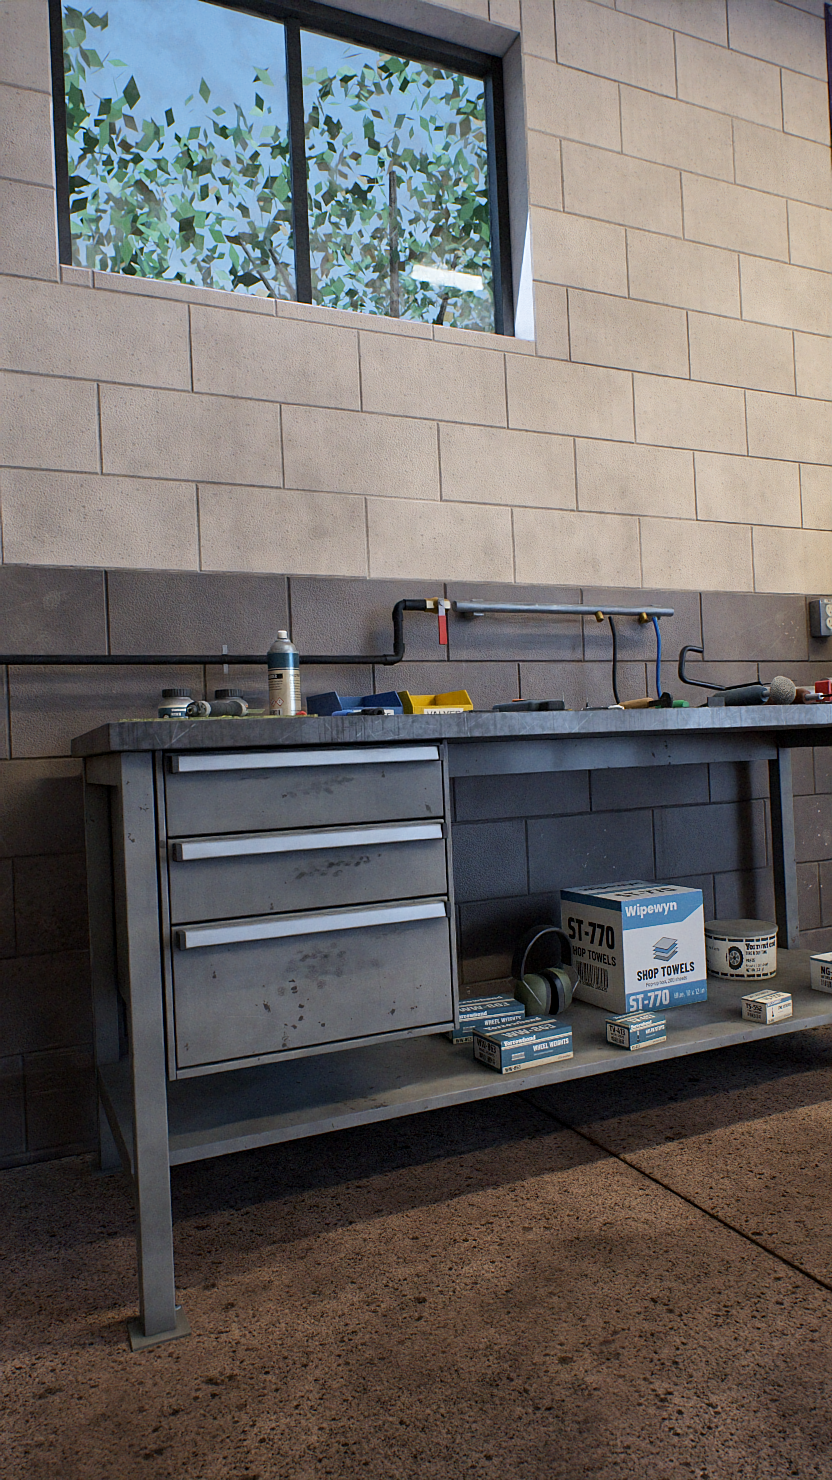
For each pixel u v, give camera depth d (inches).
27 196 76.67
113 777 56.25
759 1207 63.05
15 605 75.55
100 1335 52.08
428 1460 41.80
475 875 91.90
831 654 112.05
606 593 99.07
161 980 53.39
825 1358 47.46
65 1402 46.70
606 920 81.77
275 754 54.31
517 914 93.70
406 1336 50.77
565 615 96.91
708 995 85.30
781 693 73.93
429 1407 45.18
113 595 78.66
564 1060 69.33
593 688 98.06
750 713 68.19
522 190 97.39
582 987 85.31
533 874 94.60
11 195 76.17
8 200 76.07
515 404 95.03
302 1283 56.36
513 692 94.14
